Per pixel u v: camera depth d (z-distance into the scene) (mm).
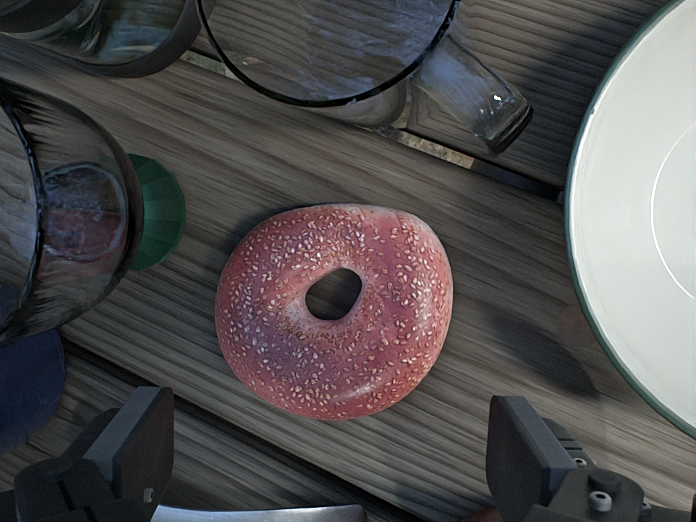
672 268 242
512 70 255
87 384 309
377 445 275
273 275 256
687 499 247
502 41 255
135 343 301
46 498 98
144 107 295
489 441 152
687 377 222
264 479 289
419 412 270
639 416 250
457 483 268
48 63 306
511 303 259
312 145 276
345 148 273
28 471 106
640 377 197
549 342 257
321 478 290
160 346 298
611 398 252
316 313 279
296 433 284
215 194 288
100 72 299
